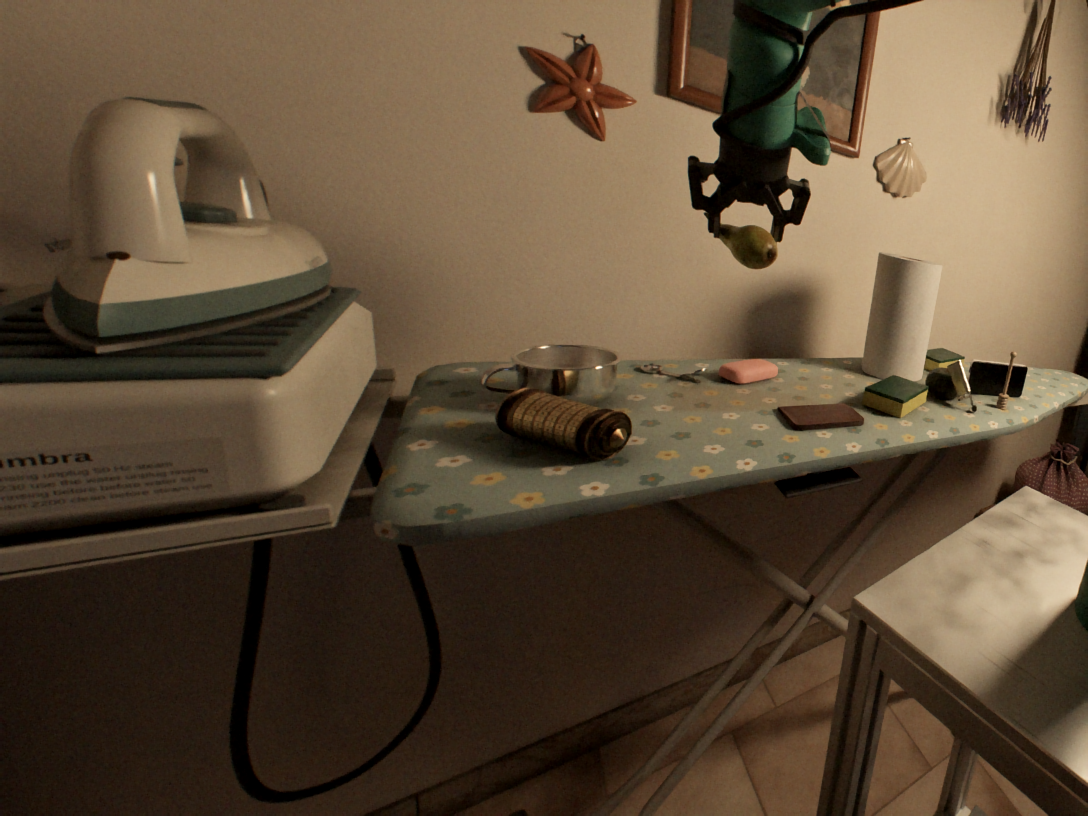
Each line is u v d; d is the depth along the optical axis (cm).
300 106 54.6
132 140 31.8
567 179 71.5
